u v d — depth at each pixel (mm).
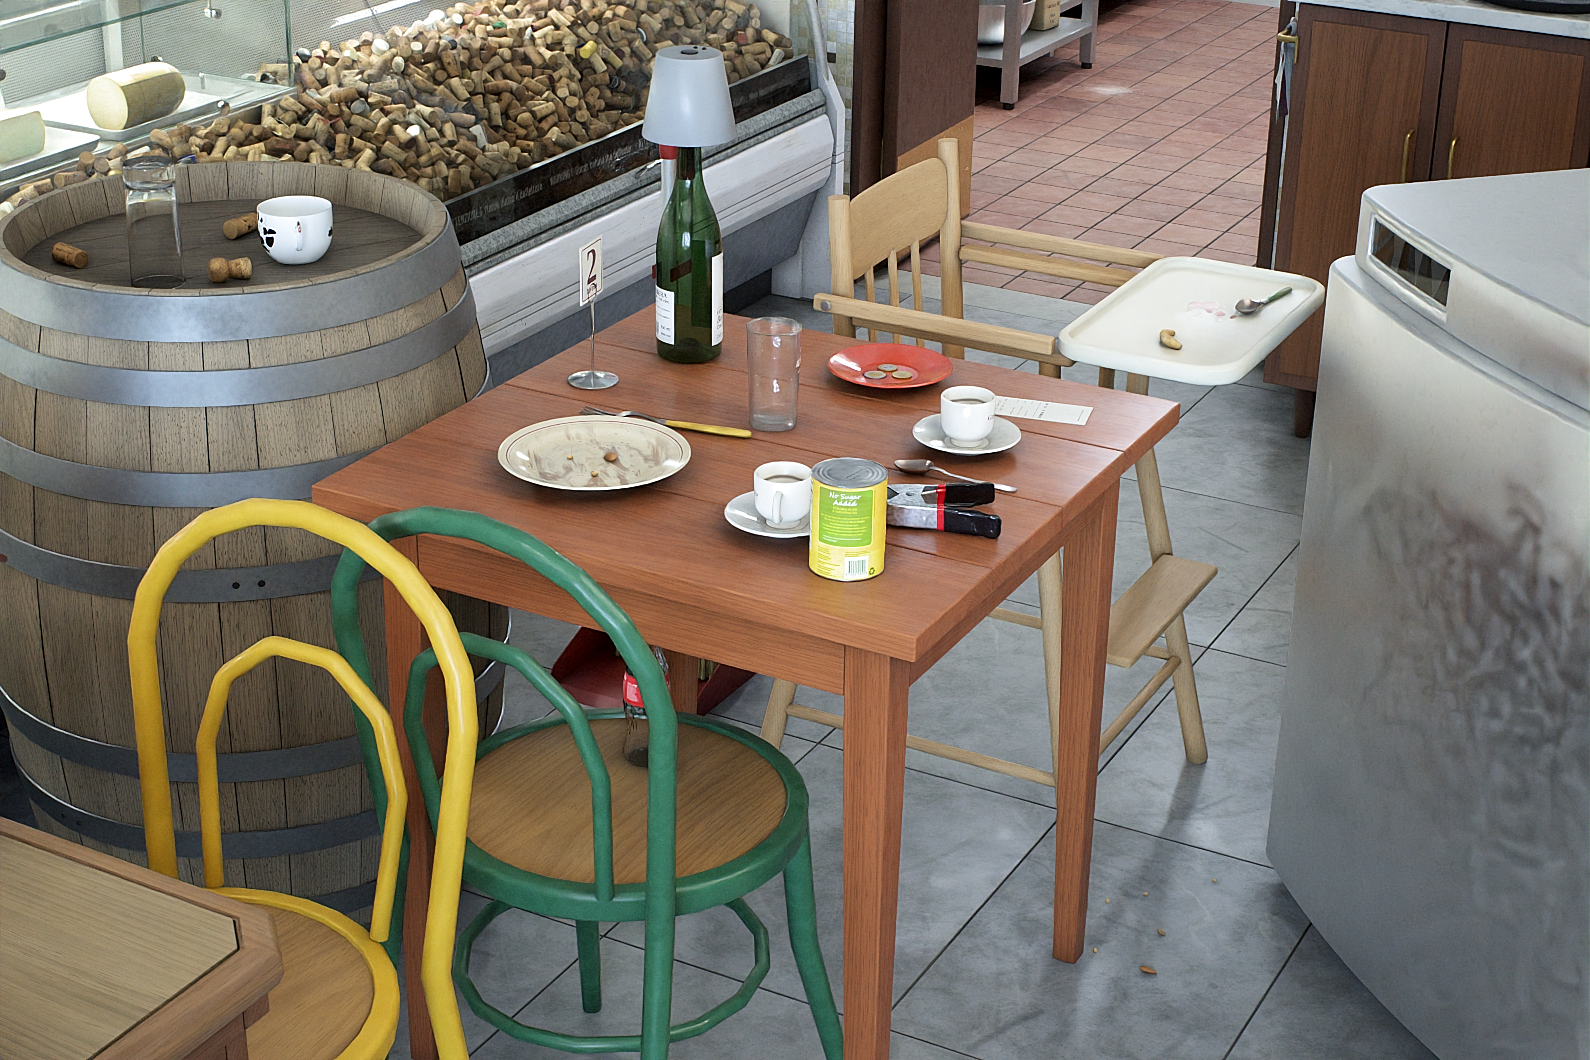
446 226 3010
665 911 2408
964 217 6110
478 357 3062
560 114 4704
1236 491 4620
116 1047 1723
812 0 5338
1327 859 3143
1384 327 2871
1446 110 4439
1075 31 7509
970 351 5297
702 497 2631
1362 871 3051
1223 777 3632
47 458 2834
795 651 2473
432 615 2257
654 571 2461
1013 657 3979
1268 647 4025
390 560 2267
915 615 2378
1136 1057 3000
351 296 2827
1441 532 2793
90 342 2781
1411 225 2865
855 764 2486
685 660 3305
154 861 2480
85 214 3144
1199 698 3859
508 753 2728
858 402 2896
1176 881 3369
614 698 3822
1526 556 2653
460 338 2991
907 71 5614
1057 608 3201
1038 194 6400
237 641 2870
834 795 3568
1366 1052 3015
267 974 1829
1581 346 2567
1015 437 2756
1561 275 2703
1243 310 3175
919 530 2562
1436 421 2776
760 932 2738
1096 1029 3052
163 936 1851
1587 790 2628
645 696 2276
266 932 1863
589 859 2527
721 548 2513
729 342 3078
